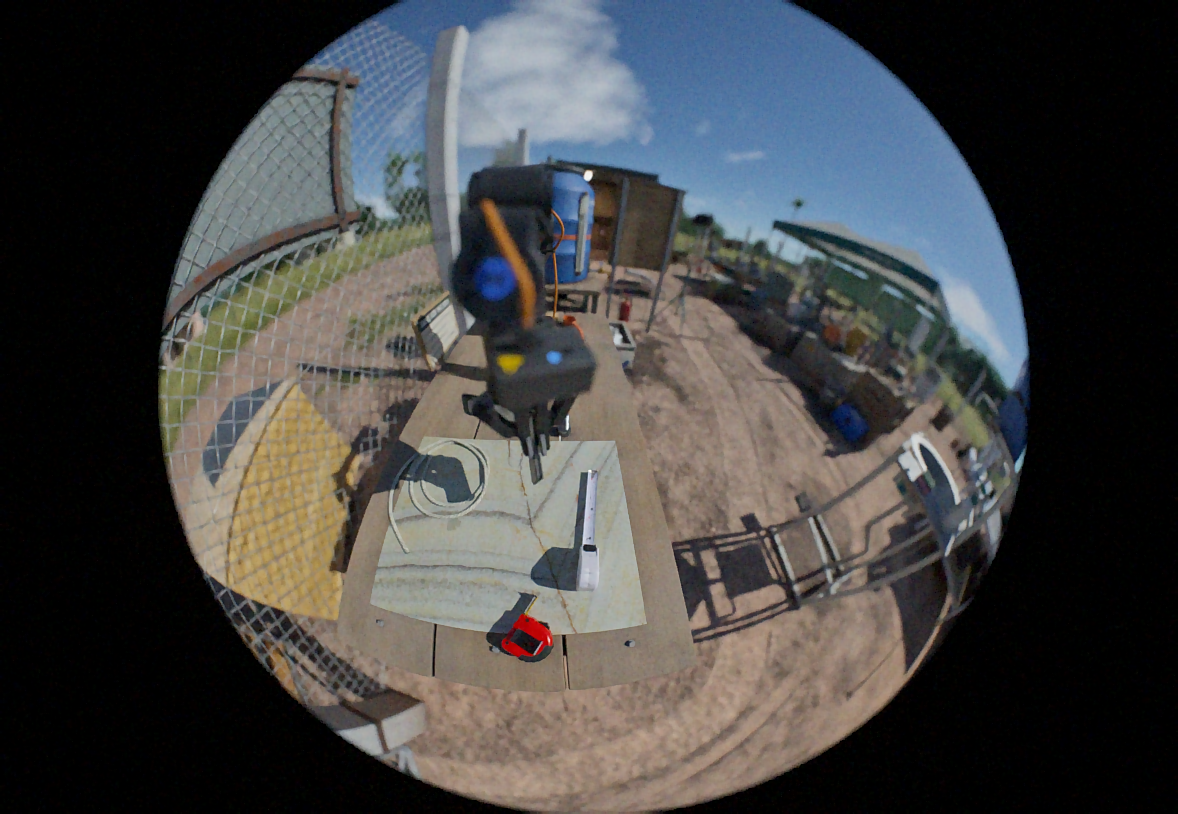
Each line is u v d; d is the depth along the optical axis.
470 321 1.265
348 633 0.124
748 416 1.643
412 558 0.266
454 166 0.722
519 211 0.107
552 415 0.275
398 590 0.219
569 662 0.196
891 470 1.211
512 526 0.347
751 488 1.156
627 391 0.656
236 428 0.266
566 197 1.032
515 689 0.151
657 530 0.369
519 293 0.127
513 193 0.139
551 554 0.321
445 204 0.790
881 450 1.418
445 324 0.639
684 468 1.247
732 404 1.734
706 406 1.682
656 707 0.362
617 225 1.762
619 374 0.713
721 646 0.543
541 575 0.293
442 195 0.755
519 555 0.312
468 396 0.270
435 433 0.467
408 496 0.345
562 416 0.271
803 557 0.806
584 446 0.496
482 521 0.344
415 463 0.400
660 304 3.379
